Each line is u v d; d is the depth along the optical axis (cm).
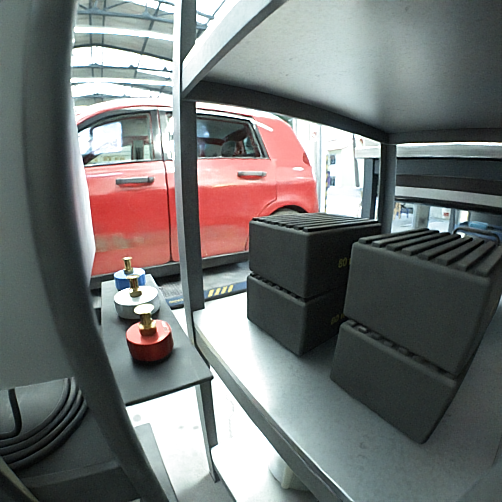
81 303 9.9
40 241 8.4
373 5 13.1
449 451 12.8
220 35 17.6
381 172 59.8
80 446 19.4
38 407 23.1
